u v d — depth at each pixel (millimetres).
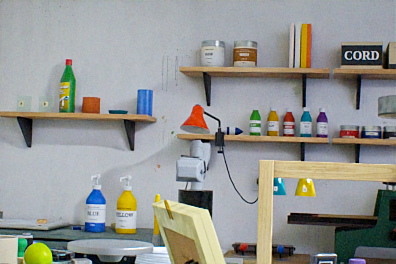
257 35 3651
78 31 3810
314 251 3541
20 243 1933
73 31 3815
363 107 3543
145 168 3706
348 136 3388
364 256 3500
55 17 3836
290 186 3579
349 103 3556
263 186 2053
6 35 3876
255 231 3594
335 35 3587
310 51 3426
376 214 3376
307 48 3429
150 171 3701
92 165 3754
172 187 3677
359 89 3443
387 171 2023
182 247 930
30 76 3839
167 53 3723
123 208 3323
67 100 3686
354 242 3097
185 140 3680
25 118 3728
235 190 3623
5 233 3215
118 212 3334
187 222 837
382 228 3081
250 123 3491
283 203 3580
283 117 3605
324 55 3590
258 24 3654
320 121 3452
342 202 3533
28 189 3803
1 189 3828
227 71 3461
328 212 3541
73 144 3777
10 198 3817
